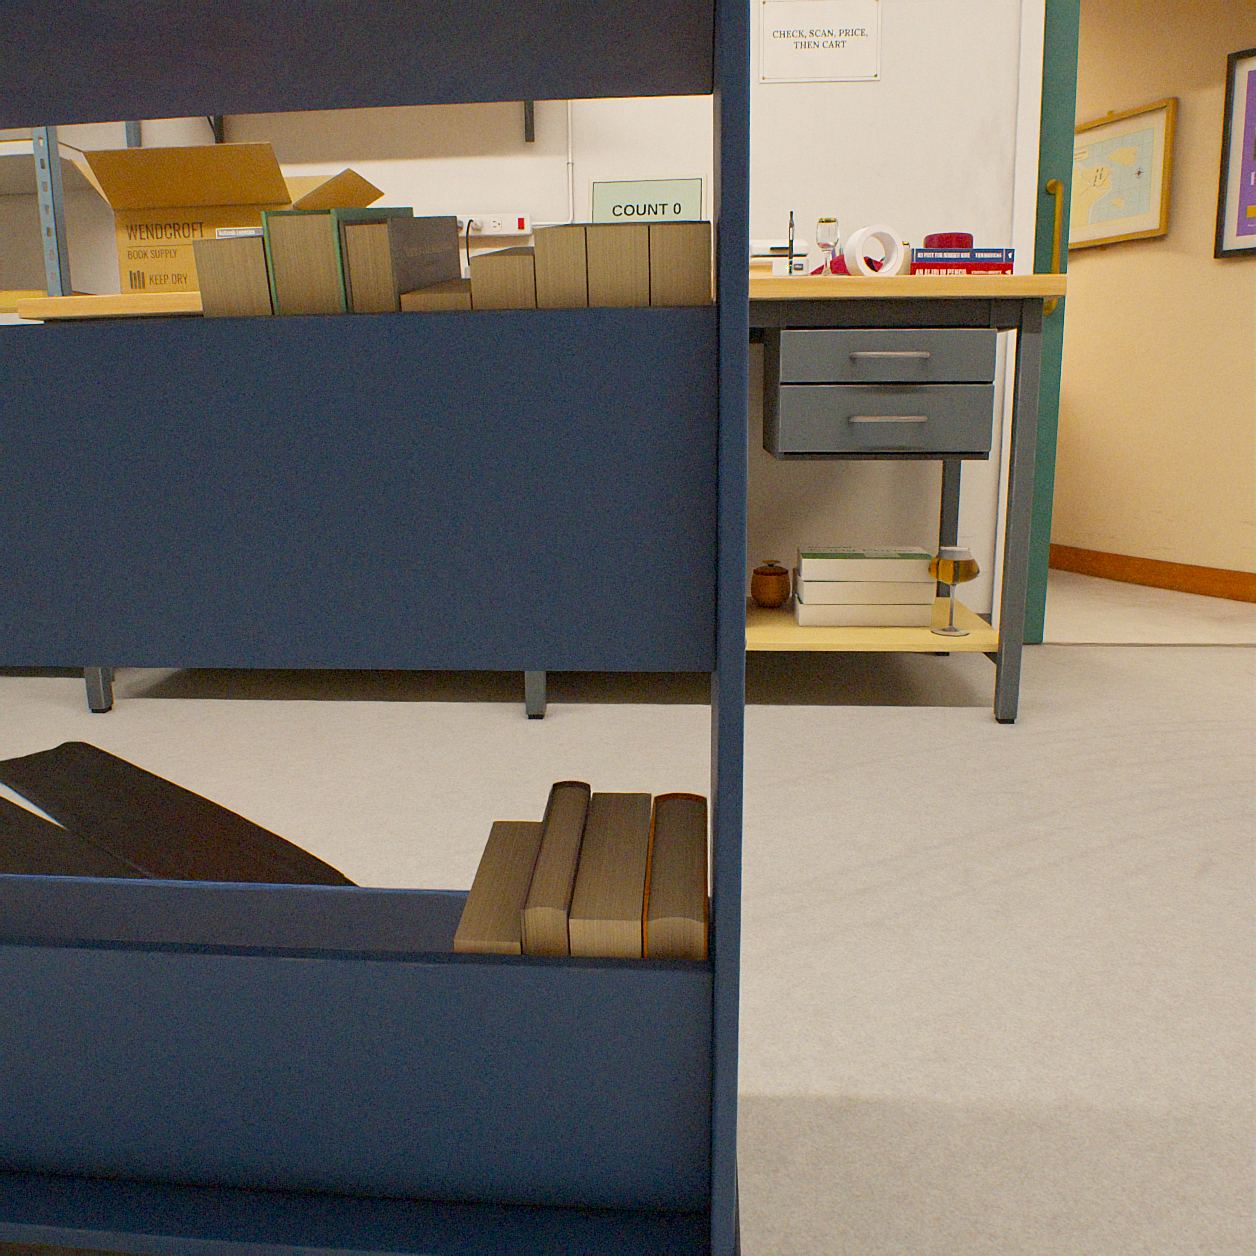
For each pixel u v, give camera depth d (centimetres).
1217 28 322.3
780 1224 84.4
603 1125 64.3
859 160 255.5
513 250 59.4
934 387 200.1
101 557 59.0
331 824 167.8
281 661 60.7
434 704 234.4
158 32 65.2
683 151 258.3
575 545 56.7
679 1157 64.9
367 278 53.8
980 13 246.1
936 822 165.5
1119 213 362.0
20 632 61.3
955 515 263.9
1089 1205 85.3
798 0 248.4
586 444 54.5
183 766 195.5
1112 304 370.6
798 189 258.1
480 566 57.5
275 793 181.5
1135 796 174.5
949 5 246.3
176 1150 68.2
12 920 94.7
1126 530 375.7
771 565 257.0
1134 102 352.1
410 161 263.7
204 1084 65.6
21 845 159.0
